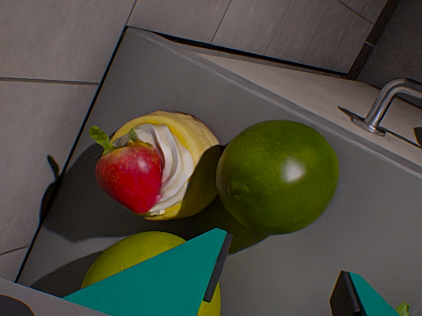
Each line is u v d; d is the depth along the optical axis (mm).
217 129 433
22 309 52
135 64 455
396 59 1206
